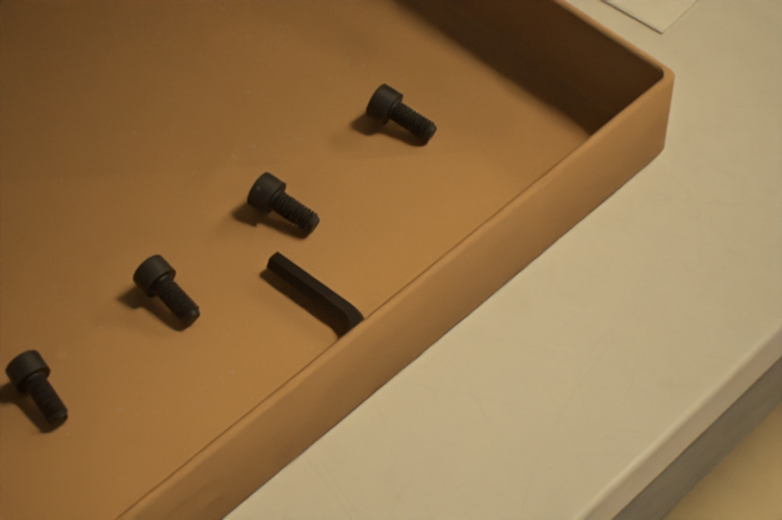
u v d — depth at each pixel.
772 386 0.506
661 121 0.506
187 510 0.431
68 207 0.506
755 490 0.707
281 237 0.499
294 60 0.540
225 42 0.545
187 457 0.456
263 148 0.519
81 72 0.538
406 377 0.474
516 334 0.482
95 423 0.462
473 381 0.473
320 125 0.524
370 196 0.507
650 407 0.467
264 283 0.489
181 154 0.518
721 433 0.495
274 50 0.543
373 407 0.468
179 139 0.521
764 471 0.712
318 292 0.480
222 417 0.463
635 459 0.458
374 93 0.516
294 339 0.478
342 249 0.496
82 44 0.545
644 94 0.493
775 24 0.552
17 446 0.458
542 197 0.477
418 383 0.473
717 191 0.511
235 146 0.519
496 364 0.476
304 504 0.451
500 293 0.490
